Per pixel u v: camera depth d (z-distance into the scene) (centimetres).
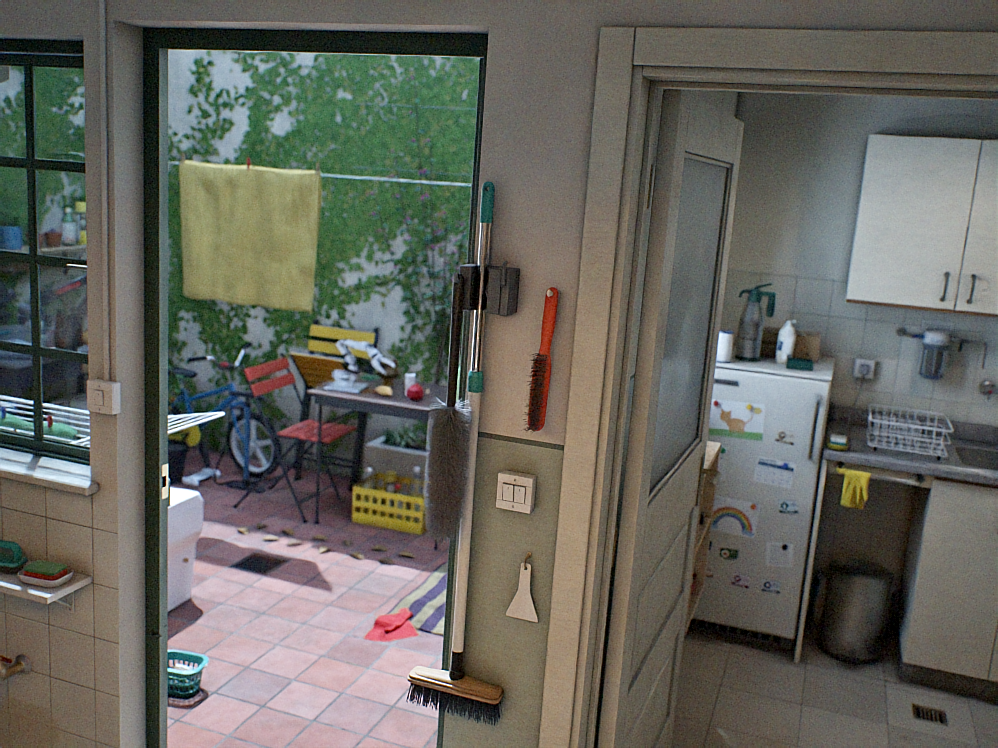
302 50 216.0
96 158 228.1
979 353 401.2
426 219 541.1
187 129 586.1
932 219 371.9
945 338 394.5
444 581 444.3
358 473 545.5
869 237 380.7
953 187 367.6
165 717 268.4
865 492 362.1
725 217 273.0
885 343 413.2
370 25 200.9
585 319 191.7
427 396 495.9
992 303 369.5
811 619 431.3
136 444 247.1
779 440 380.1
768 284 390.8
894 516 423.6
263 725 322.3
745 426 383.9
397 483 548.7
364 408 481.6
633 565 216.8
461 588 208.4
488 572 210.3
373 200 550.4
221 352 603.9
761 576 391.7
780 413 378.4
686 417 265.0
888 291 381.6
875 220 378.9
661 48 178.1
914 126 395.6
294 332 583.6
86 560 250.2
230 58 567.8
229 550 464.5
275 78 559.2
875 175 376.3
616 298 190.2
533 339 197.8
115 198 228.5
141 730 264.7
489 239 194.1
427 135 532.5
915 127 395.6
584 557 200.2
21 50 241.6
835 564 398.9
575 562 201.0
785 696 364.8
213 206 488.7
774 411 379.1
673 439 251.1
